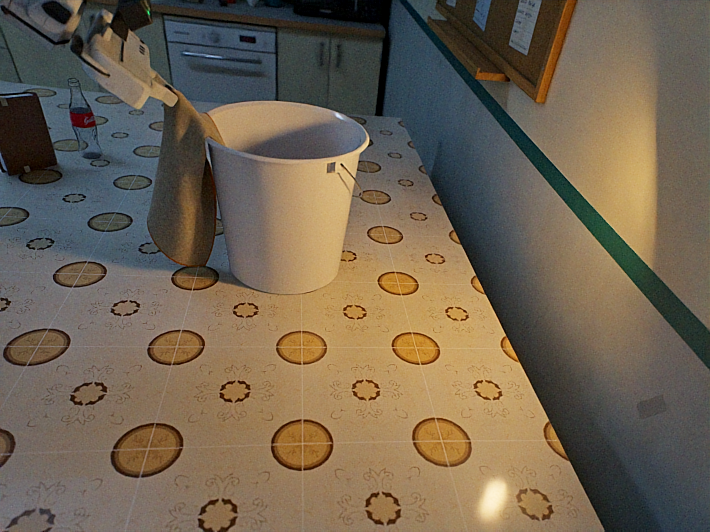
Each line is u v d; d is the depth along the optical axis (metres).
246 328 0.855
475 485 0.662
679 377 0.661
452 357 0.850
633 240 0.760
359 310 0.925
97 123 1.479
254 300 0.917
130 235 1.042
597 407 0.833
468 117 1.538
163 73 3.004
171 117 0.790
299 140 0.994
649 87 0.742
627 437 0.759
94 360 0.766
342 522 0.604
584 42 0.918
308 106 0.963
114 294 0.890
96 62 0.649
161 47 2.924
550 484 0.676
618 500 0.777
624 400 0.767
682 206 0.668
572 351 0.911
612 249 0.807
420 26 2.247
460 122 1.614
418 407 0.755
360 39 2.968
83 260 0.958
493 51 1.310
